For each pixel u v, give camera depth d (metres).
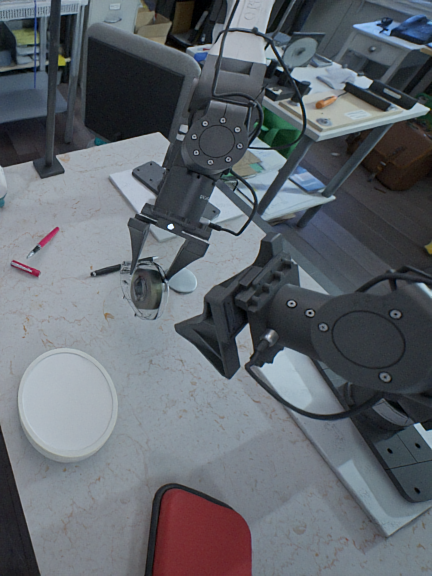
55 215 0.754
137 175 0.813
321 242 1.770
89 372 0.486
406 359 0.204
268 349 0.332
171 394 0.516
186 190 0.423
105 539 0.410
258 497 0.437
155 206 0.424
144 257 0.682
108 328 0.584
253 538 0.411
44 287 0.635
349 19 2.600
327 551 0.404
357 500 0.432
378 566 0.396
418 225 1.852
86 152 0.903
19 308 0.607
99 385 0.475
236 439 0.478
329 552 0.404
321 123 1.208
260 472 0.454
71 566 0.394
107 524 0.419
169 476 0.450
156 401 0.509
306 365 0.535
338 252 1.728
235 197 0.800
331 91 1.363
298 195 1.672
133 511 0.427
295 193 1.681
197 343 0.395
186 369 0.540
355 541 0.410
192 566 0.355
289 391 0.510
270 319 0.319
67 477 0.449
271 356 0.337
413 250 1.740
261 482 0.447
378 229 1.831
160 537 0.376
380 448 0.455
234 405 0.507
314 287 0.639
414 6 2.247
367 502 0.426
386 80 2.198
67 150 2.263
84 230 0.727
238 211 0.752
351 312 0.229
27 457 0.463
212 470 0.455
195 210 0.425
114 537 0.411
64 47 2.664
